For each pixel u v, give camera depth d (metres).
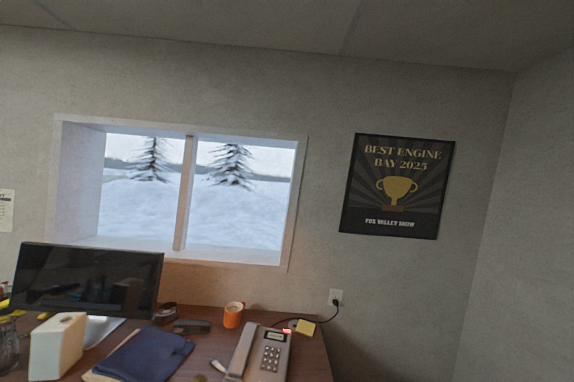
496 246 0.870
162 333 0.720
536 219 0.749
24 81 0.882
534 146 0.789
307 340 0.778
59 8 0.747
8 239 0.924
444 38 0.734
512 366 0.755
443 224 0.933
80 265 0.713
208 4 0.675
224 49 0.879
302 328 0.831
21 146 0.899
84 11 0.751
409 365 0.975
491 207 0.915
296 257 0.938
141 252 0.719
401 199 0.910
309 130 0.903
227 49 0.879
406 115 0.901
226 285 0.944
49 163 0.904
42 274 0.710
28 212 0.917
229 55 0.880
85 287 0.710
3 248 0.927
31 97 0.886
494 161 0.916
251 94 0.891
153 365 0.615
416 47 0.791
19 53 0.874
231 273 0.941
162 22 0.773
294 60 0.883
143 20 0.771
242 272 0.941
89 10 0.745
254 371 0.611
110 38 0.873
